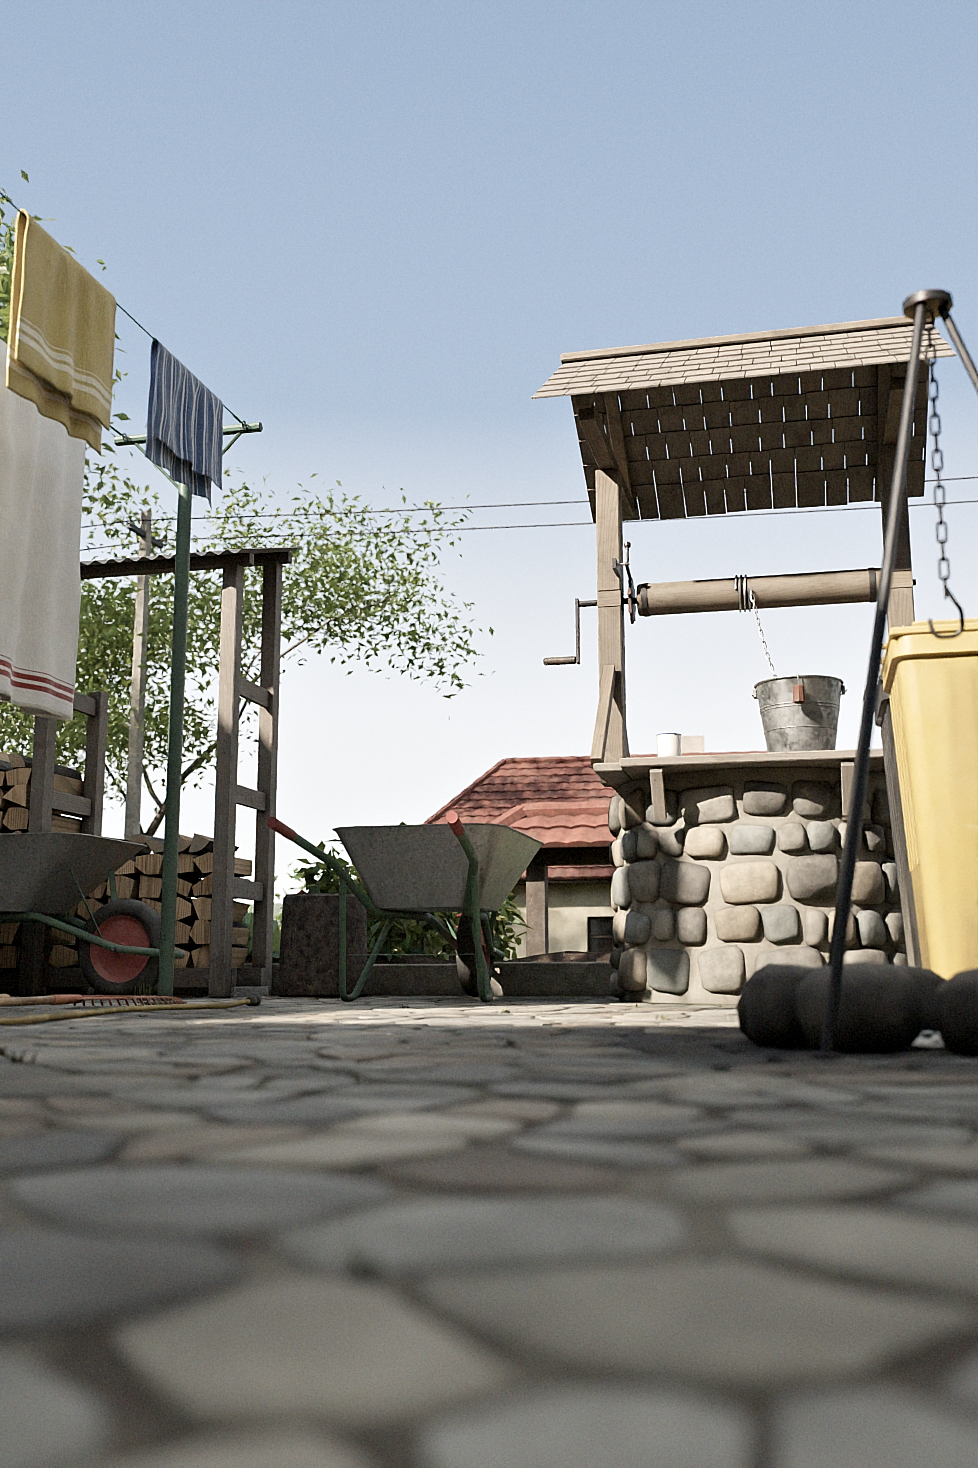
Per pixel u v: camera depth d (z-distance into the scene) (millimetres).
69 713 4215
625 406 5453
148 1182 706
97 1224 594
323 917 5438
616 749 4982
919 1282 481
